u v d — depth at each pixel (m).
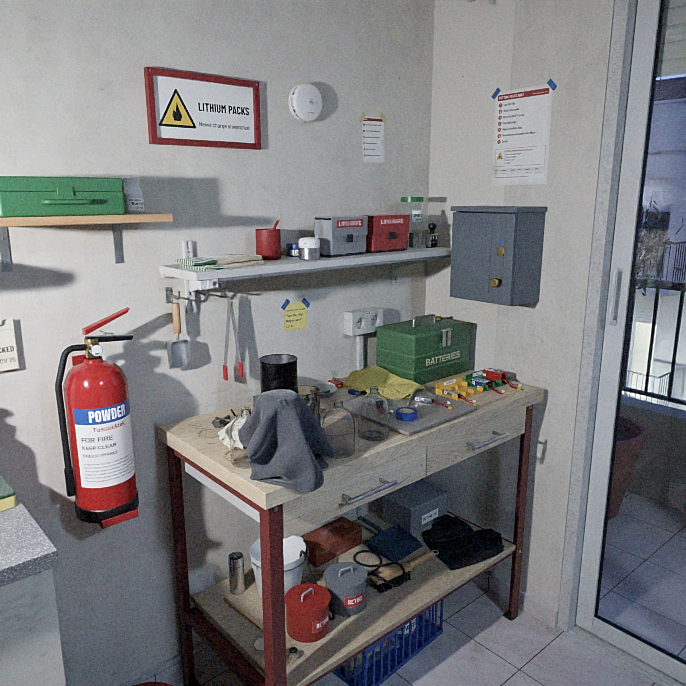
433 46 2.186
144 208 1.602
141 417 1.699
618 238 1.847
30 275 1.451
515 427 1.991
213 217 1.737
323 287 2.046
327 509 1.488
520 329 2.094
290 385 1.614
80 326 1.547
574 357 1.959
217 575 1.965
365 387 1.997
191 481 1.840
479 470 2.323
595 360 1.925
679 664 1.907
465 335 2.178
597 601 2.098
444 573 1.977
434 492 2.292
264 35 1.743
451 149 2.195
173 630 1.891
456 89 2.140
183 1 1.576
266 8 1.732
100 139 1.501
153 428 1.728
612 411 1.944
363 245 1.909
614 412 1.940
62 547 1.616
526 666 1.992
